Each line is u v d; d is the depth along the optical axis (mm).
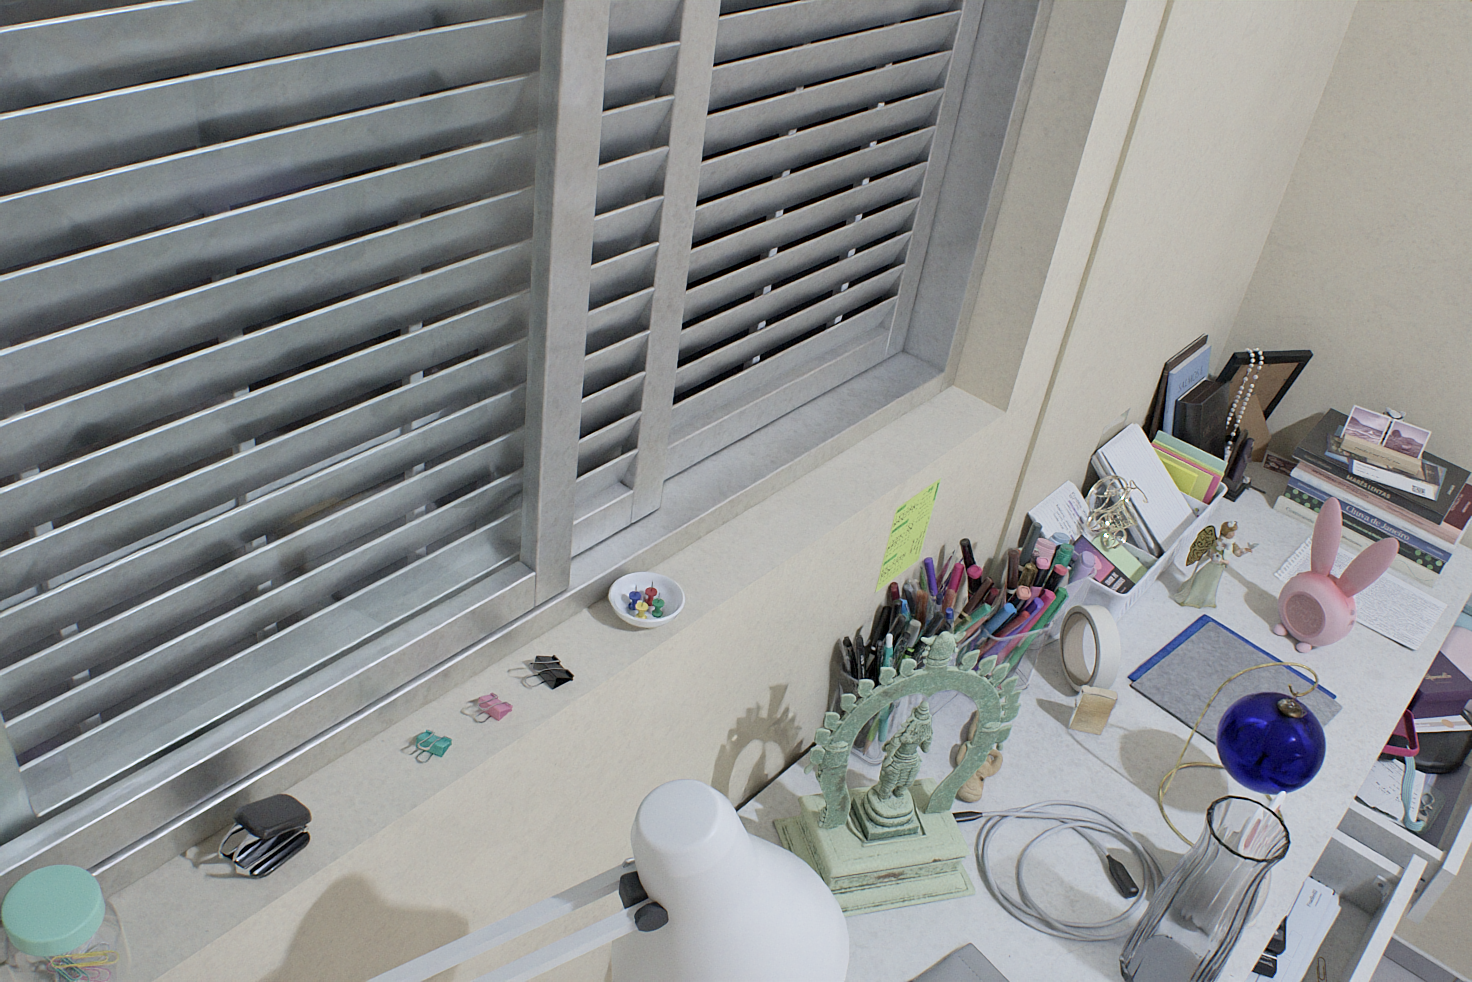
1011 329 1224
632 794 1021
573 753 912
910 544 1234
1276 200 1695
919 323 1257
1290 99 1523
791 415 1157
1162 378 1650
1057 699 1373
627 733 962
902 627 1207
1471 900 1942
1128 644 1463
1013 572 1278
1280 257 1748
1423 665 1503
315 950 776
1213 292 1663
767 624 1065
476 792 834
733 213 957
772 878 645
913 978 1072
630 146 804
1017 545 1515
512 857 916
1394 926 1209
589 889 634
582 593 938
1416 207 1607
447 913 882
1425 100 1550
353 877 770
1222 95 1320
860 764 1260
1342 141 1634
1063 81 1089
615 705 926
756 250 1012
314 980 791
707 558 1021
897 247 1180
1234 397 1775
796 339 3528
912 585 1265
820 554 1080
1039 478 1456
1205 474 1631
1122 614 1488
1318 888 1299
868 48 986
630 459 959
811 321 1128
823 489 1118
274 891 724
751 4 864
